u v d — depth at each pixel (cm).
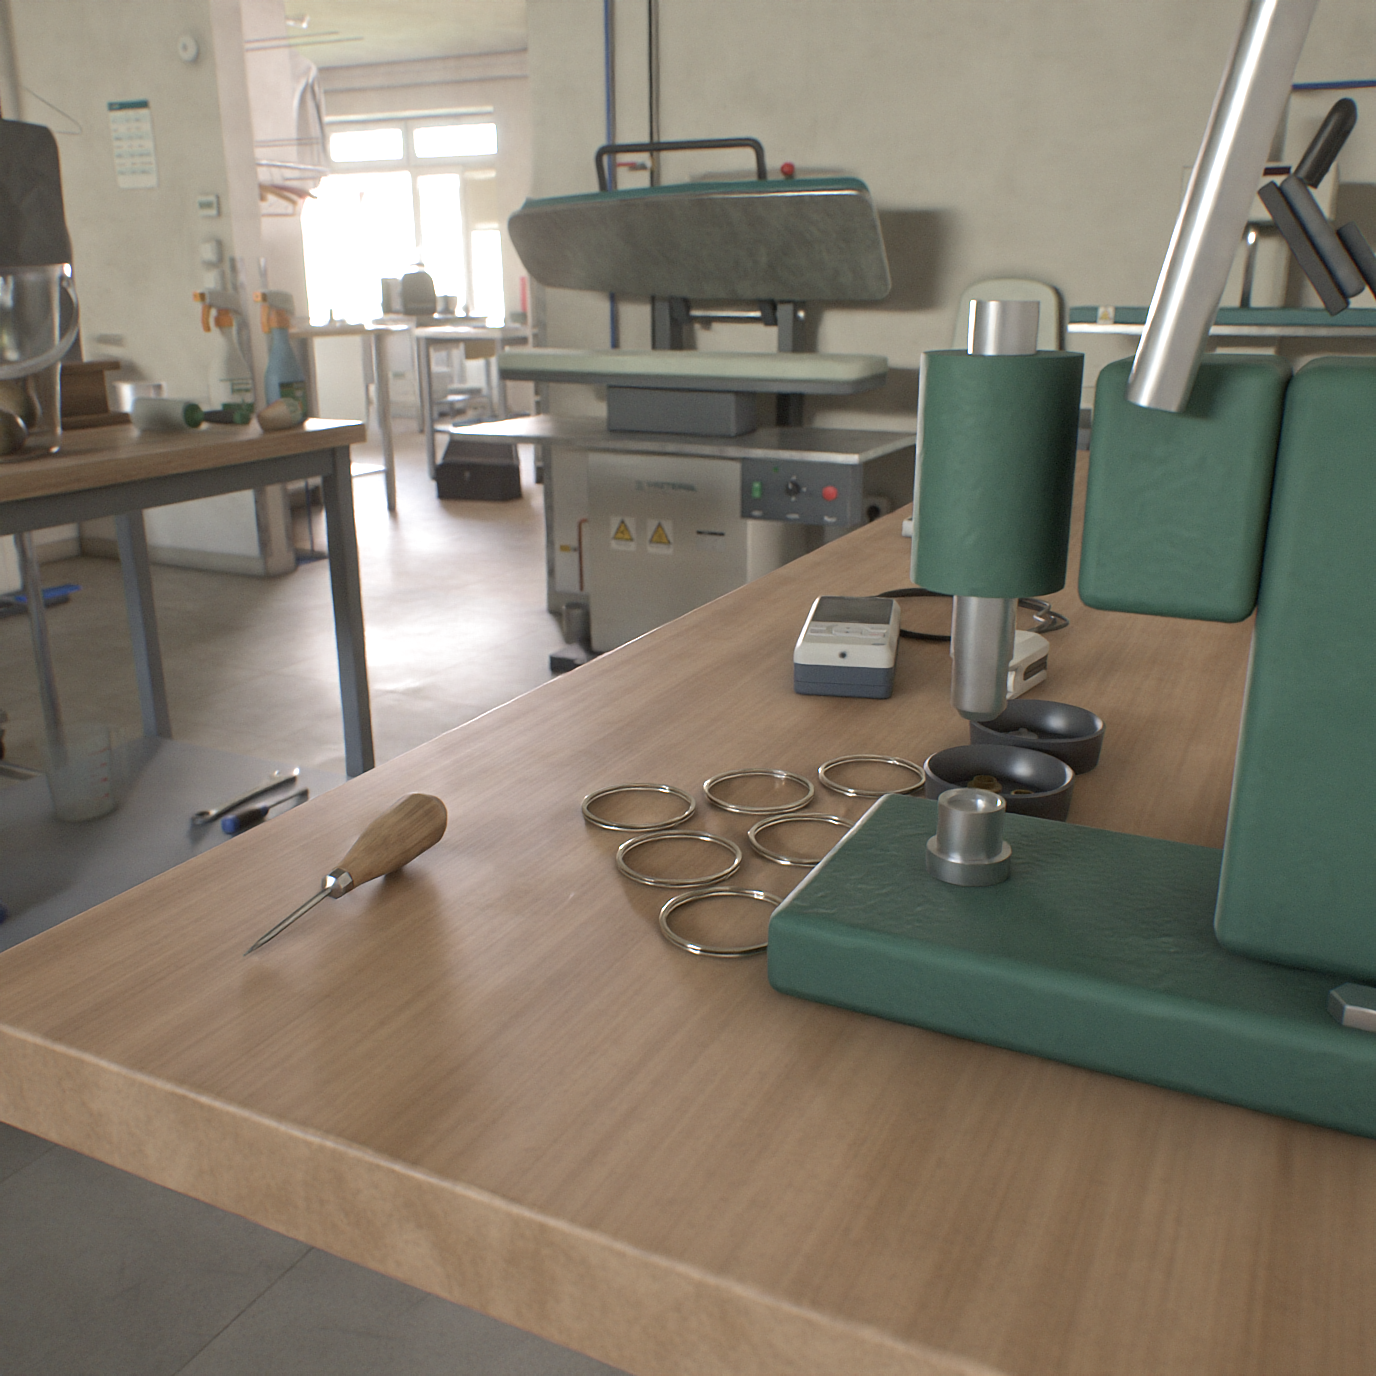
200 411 215.9
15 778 280.1
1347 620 34.5
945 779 59.2
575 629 417.2
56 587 467.3
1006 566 39.0
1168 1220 32.4
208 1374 141.0
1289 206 133.2
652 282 375.5
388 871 50.6
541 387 439.6
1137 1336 28.8
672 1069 38.6
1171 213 341.5
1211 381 34.4
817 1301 29.8
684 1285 31.1
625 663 79.3
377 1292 152.4
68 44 489.7
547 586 460.5
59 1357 143.3
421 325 974.6
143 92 480.2
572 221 366.4
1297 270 332.4
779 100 378.5
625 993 42.7
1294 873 36.9
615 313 420.1
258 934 46.6
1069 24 340.0
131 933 46.7
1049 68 344.9
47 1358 143.2
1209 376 34.4
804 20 369.3
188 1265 156.6
